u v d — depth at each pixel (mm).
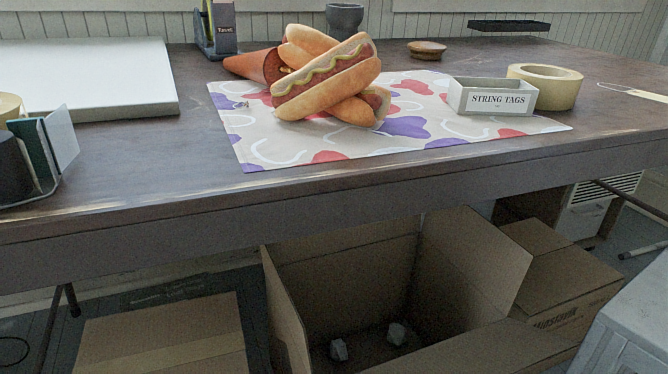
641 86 786
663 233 1667
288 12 1067
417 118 564
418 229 1044
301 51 596
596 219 1452
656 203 1749
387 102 508
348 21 913
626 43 1592
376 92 514
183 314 863
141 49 792
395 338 1092
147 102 520
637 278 559
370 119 502
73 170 392
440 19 1241
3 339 1082
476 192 490
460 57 954
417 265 1088
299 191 393
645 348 470
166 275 1294
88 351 774
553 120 582
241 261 1373
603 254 1525
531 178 516
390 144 480
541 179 525
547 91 608
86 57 716
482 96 570
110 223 338
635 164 590
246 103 560
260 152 444
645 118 612
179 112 537
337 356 1033
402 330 1101
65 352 1055
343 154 449
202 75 714
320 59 494
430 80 749
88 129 481
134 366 750
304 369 694
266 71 619
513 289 784
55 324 1132
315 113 514
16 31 877
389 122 545
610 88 756
